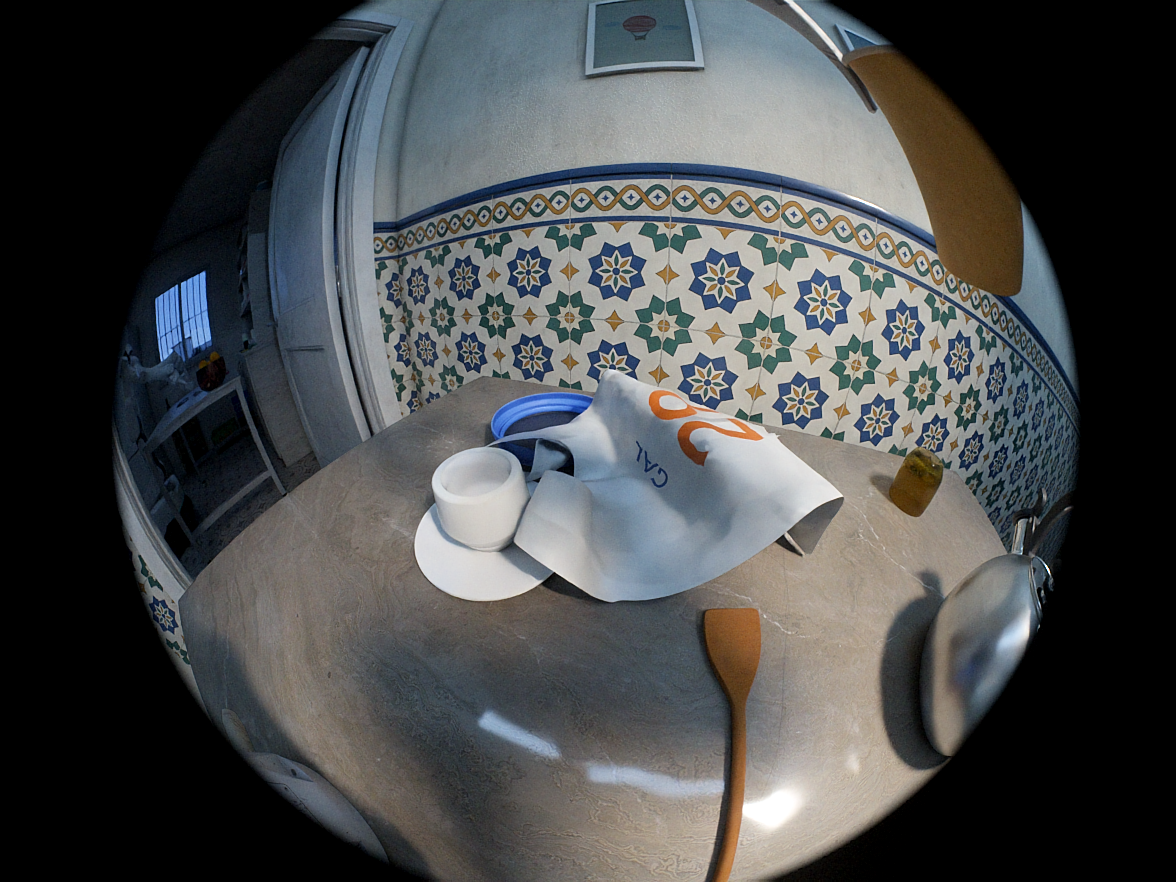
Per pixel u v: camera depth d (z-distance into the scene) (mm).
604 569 218
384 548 237
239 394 779
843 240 331
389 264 662
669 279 494
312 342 699
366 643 147
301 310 656
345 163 381
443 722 112
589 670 162
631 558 239
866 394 431
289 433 1369
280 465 1375
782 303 436
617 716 131
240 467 1246
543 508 198
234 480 1101
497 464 253
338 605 167
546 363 672
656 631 189
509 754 101
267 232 763
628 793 79
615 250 502
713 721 120
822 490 185
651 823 56
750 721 114
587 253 522
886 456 389
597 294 556
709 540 222
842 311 391
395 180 545
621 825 56
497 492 204
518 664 162
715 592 217
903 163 170
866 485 324
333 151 348
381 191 523
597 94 335
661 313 530
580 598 216
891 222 259
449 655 159
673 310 519
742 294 458
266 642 96
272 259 626
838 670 126
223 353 1336
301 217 483
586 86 328
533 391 594
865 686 102
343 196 438
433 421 475
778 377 498
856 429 468
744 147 319
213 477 1031
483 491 270
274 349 1143
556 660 168
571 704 139
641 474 327
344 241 511
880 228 280
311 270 566
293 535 216
